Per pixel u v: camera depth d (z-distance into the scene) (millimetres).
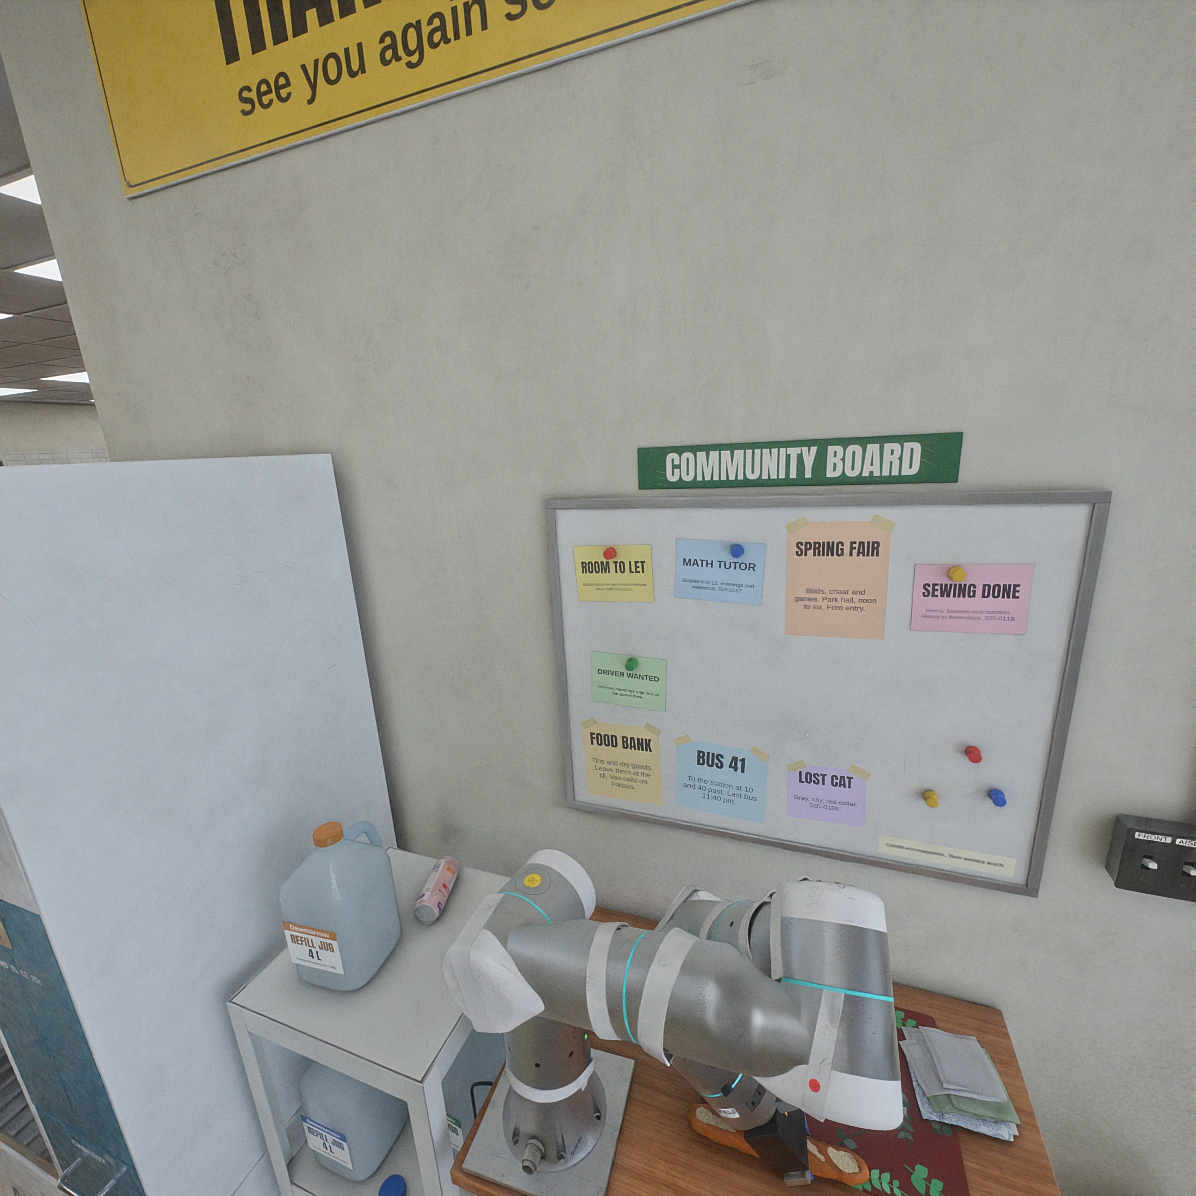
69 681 760
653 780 1118
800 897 557
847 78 741
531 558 1097
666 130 829
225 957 987
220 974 980
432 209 985
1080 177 688
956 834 936
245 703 1000
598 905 1270
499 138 914
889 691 914
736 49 775
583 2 816
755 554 931
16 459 9456
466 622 1193
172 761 889
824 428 858
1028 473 784
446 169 958
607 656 1080
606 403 966
